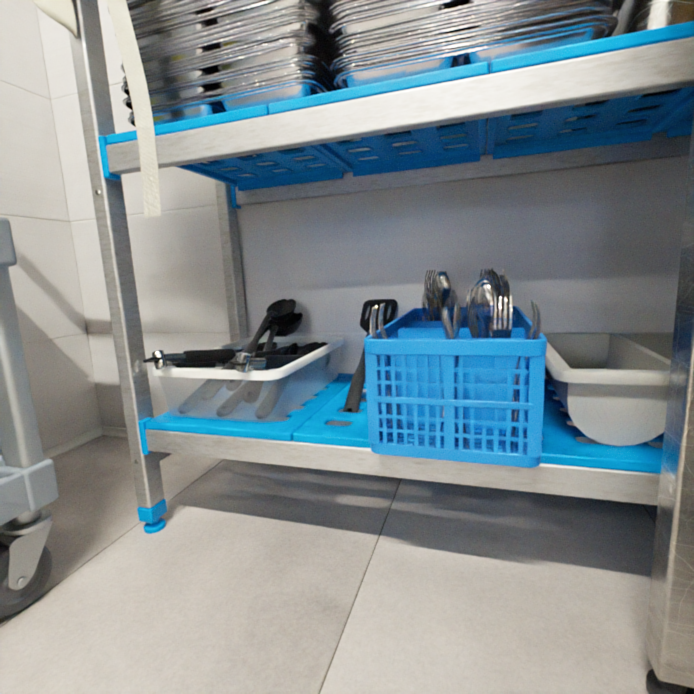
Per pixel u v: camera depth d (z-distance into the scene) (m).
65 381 1.173
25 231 1.067
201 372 0.676
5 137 1.020
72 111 1.111
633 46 0.422
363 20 0.512
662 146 0.713
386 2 0.504
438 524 0.746
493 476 0.545
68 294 1.179
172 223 1.078
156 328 1.155
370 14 0.505
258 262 1.022
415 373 0.507
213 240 1.050
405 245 0.906
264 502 0.848
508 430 0.485
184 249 1.081
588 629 0.518
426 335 0.705
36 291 1.095
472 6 0.481
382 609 0.565
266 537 0.733
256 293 1.040
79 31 0.615
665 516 0.400
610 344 0.760
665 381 0.484
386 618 0.550
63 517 0.829
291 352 0.896
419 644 0.509
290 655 0.503
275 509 0.820
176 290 1.112
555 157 0.764
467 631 0.524
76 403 1.206
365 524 0.757
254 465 1.017
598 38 0.476
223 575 0.645
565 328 0.839
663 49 0.414
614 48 0.426
